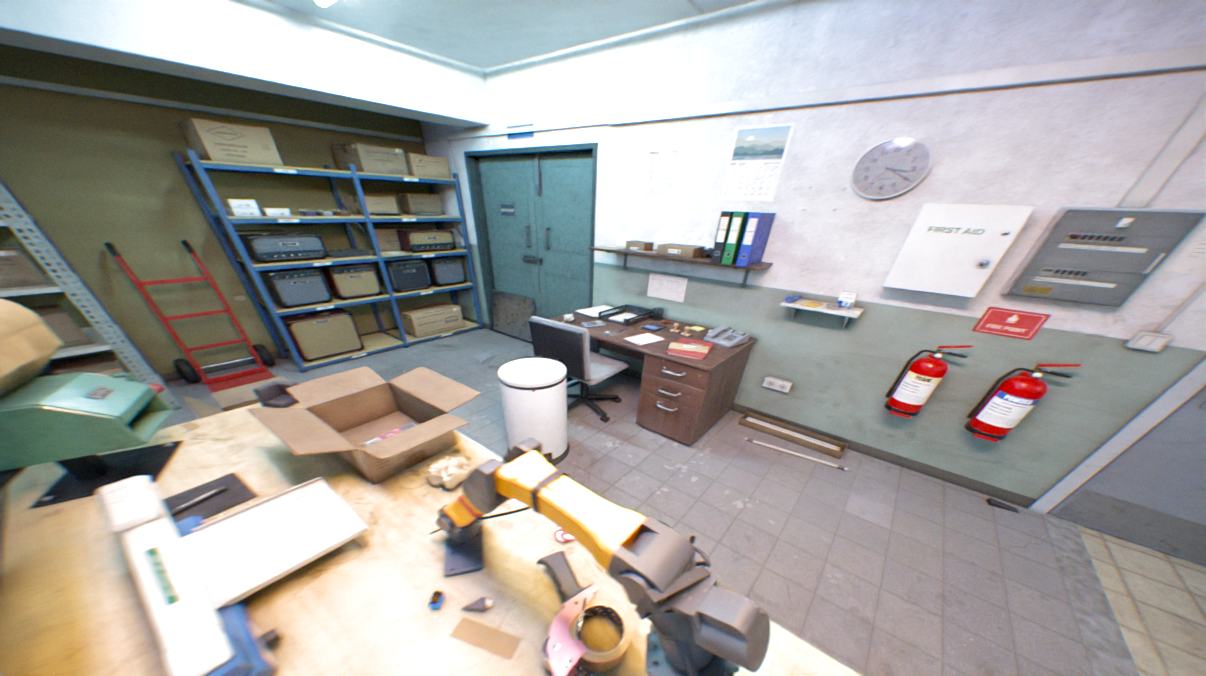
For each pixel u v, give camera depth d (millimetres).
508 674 560
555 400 1935
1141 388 1533
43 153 2114
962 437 1986
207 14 1761
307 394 1038
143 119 2314
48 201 2187
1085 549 1725
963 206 1503
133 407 856
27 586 656
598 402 2832
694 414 2182
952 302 1766
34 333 816
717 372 2096
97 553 719
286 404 1218
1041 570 1614
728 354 2138
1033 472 1871
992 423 1748
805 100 1727
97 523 783
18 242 2170
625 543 396
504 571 715
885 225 1786
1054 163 1411
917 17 1451
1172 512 1641
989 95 1431
